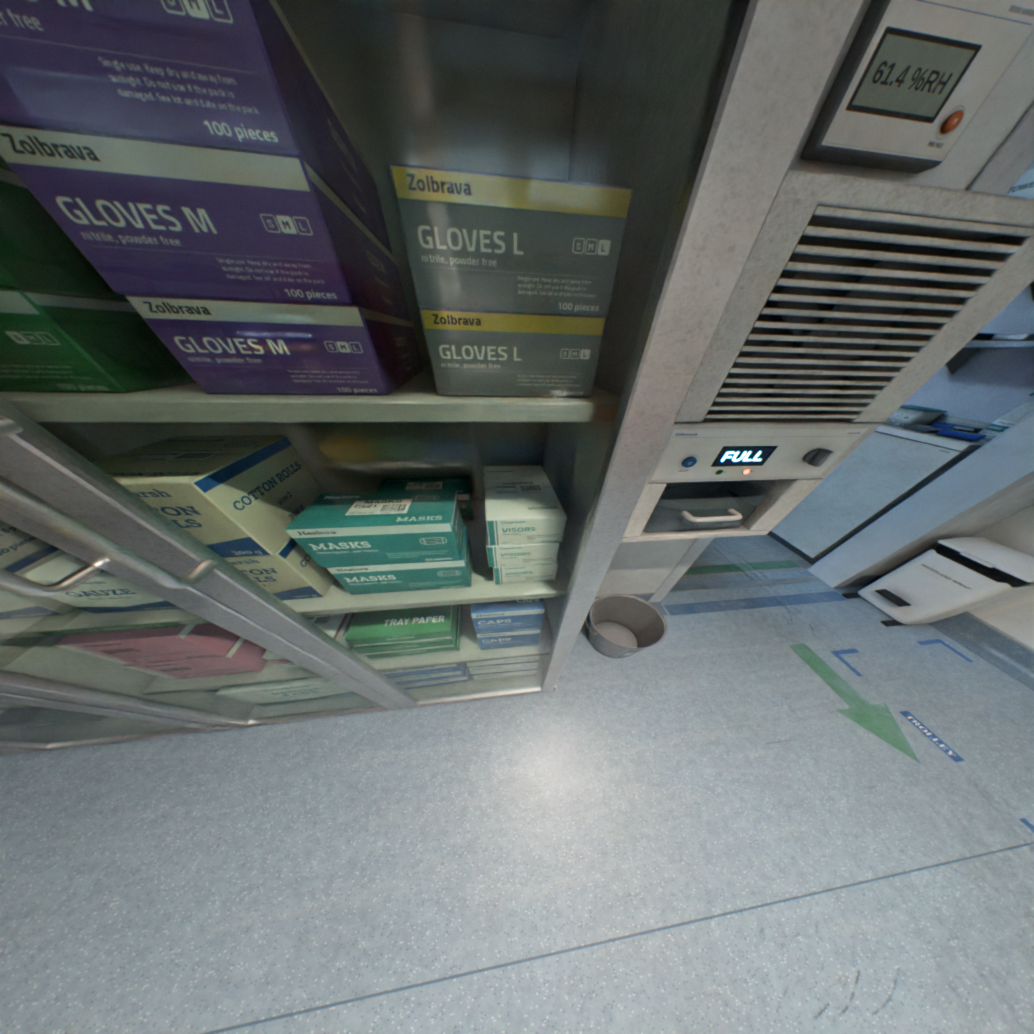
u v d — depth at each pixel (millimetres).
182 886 631
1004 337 1006
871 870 680
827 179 236
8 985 532
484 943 583
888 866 686
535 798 770
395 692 706
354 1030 506
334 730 888
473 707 955
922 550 1276
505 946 581
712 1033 513
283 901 619
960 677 1094
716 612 1326
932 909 635
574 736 893
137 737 759
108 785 767
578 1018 521
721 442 431
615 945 585
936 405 1285
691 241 135
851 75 302
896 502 1251
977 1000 547
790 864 684
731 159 118
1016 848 718
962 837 731
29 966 548
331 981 544
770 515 590
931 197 251
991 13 283
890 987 556
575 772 819
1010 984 562
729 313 302
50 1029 500
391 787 780
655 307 157
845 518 1414
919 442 1150
